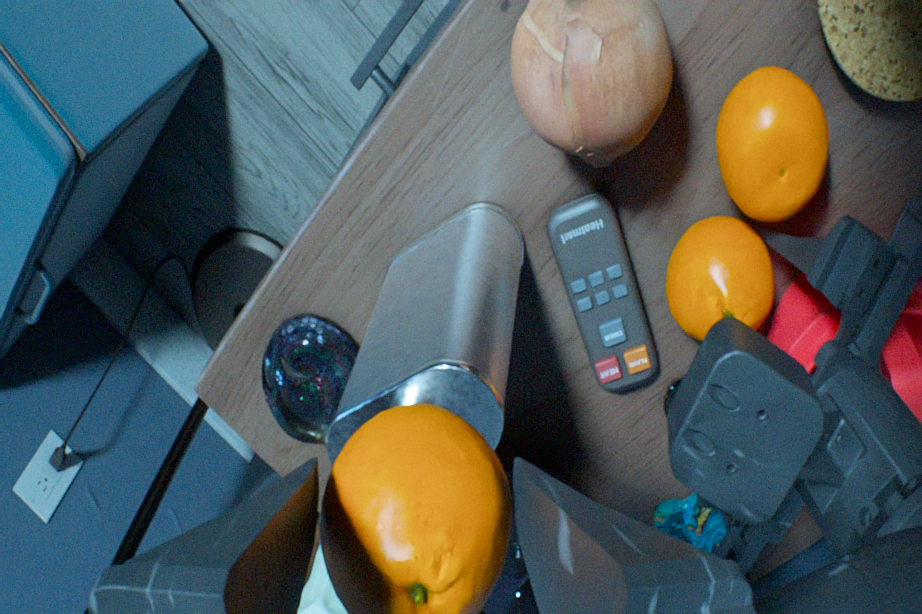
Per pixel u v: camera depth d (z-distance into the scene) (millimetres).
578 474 463
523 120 358
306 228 411
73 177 731
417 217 395
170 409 1202
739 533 314
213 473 1209
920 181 328
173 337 1264
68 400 1052
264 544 141
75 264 1117
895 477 221
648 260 382
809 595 197
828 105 322
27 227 722
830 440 246
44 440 984
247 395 484
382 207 396
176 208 1185
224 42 1026
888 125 319
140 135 933
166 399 1205
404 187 388
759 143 287
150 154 1143
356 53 1002
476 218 372
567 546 153
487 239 357
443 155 375
